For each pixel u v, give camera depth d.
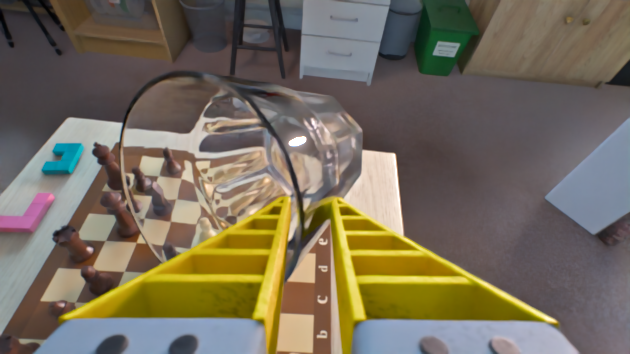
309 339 0.382
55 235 0.392
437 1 2.071
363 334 0.056
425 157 1.647
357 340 0.056
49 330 0.371
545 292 1.240
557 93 2.081
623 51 1.919
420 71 2.115
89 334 0.055
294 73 2.032
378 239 0.095
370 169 0.572
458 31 1.857
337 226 0.100
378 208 0.521
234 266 0.083
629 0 1.719
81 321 0.058
